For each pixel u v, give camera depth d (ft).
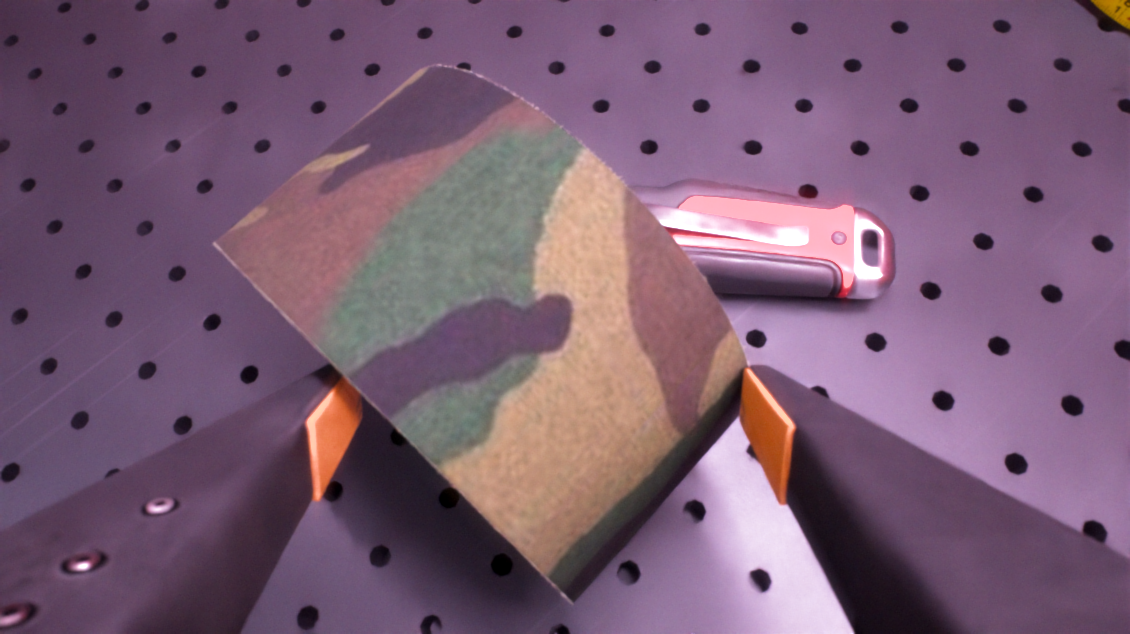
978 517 0.307
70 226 0.921
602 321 0.443
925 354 0.762
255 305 0.854
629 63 0.942
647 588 0.698
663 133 0.896
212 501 0.314
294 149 0.936
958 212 0.820
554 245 0.439
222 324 0.848
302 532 0.748
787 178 0.856
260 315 0.848
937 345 0.764
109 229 0.914
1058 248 0.793
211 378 0.823
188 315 0.857
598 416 0.449
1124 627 0.239
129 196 0.931
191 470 0.341
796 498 0.400
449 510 0.743
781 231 0.755
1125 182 0.817
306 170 0.516
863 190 0.842
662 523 0.720
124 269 0.889
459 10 1.003
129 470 0.340
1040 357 0.750
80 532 0.288
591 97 0.926
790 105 0.895
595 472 0.458
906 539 0.292
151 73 1.009
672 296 0.459
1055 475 0.705
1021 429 0.724
